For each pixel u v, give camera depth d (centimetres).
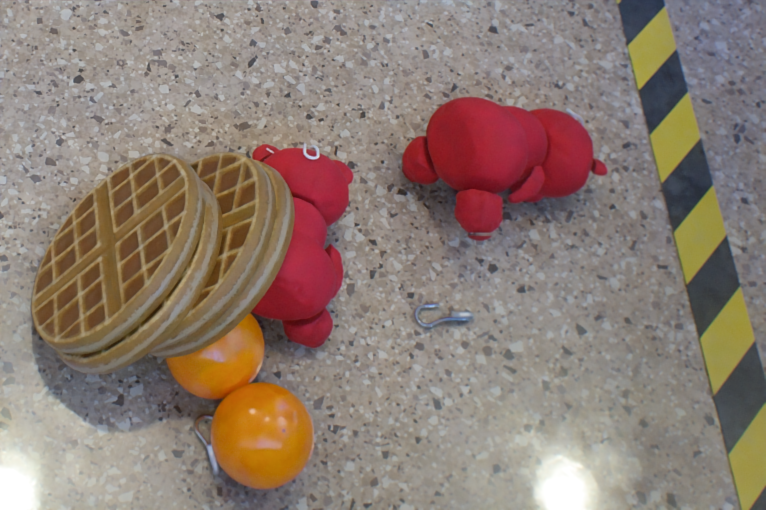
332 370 107.6
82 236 105.4
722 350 112.0
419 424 106.0
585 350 110.8
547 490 104.4
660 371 110.5
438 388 107.8
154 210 100.6
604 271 114.8
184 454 102.9
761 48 129.1
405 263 113.2
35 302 104.5
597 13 129.2
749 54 128.6
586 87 124.6
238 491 101.8
